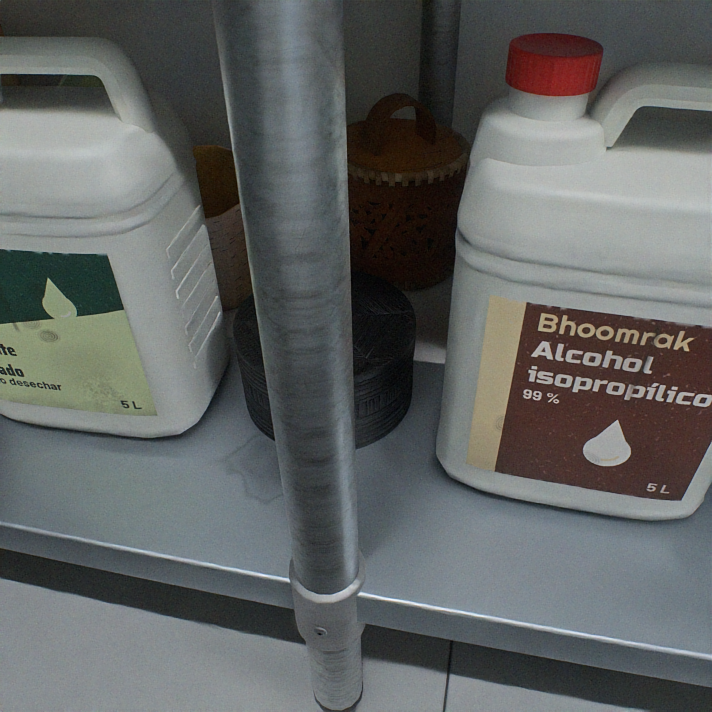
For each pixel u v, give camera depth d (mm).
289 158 210
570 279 321
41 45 358
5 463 485
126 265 391
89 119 378
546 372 362
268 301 252
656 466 388
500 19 711
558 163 315
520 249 319
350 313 271
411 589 402
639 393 355
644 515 418
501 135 321
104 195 361
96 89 423
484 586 402
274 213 224
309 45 190
